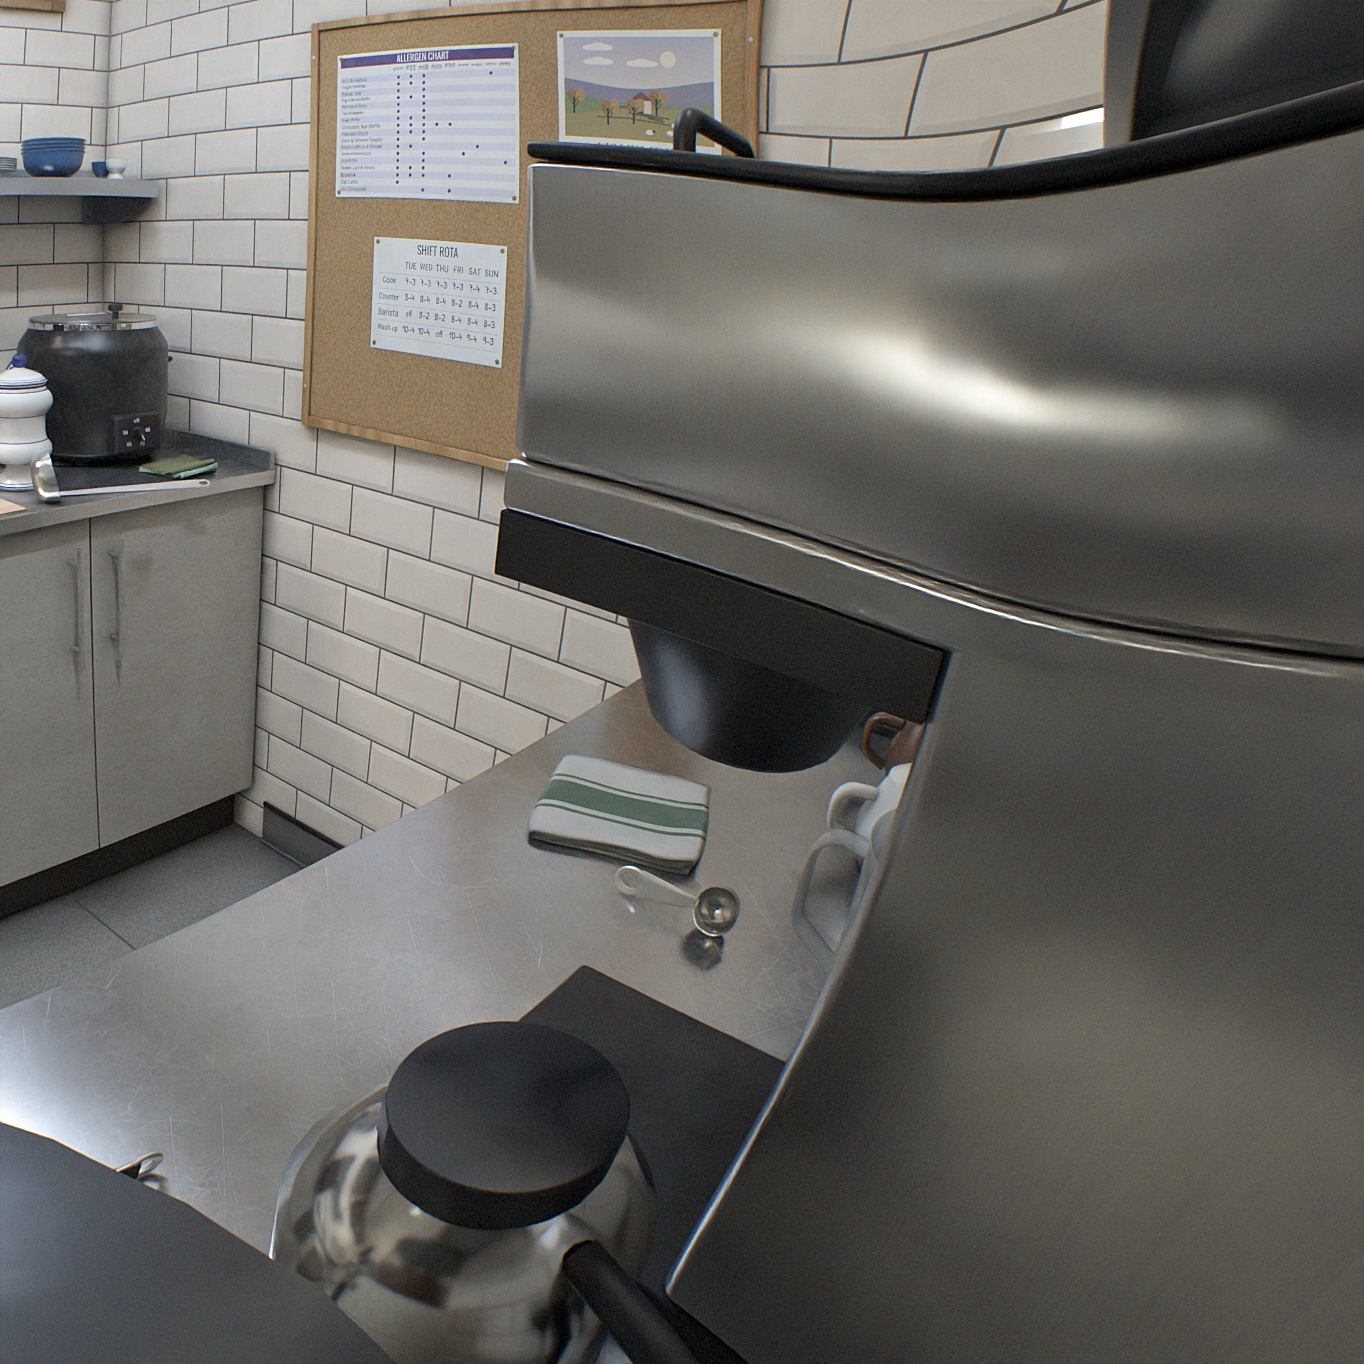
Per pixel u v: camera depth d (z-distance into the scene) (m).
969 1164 0.248
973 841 0.233
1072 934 0.217
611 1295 0.220
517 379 1.609
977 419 0.214
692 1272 0.336
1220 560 0.186
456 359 1.695
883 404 0.237
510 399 1.630
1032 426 0.204
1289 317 0.175
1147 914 0.207
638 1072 0.507
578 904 0.726
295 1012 0.622
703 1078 0.491
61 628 1.911
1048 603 0.209
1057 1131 0.231
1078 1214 0.233
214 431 2.253
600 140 1.356
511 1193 0.234
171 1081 0.559
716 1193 0.326
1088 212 0.189
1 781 1.915
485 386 1.663
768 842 0.786
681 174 0.271
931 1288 0.265
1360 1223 0.204
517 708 1.773
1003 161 0.934
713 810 0.846
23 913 2.117
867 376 0.239
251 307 2.075
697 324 0.282
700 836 0.785
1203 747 0.193
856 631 0.260
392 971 0.661
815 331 0.249
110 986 0.643
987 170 0.201
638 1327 0.211
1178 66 0.557
